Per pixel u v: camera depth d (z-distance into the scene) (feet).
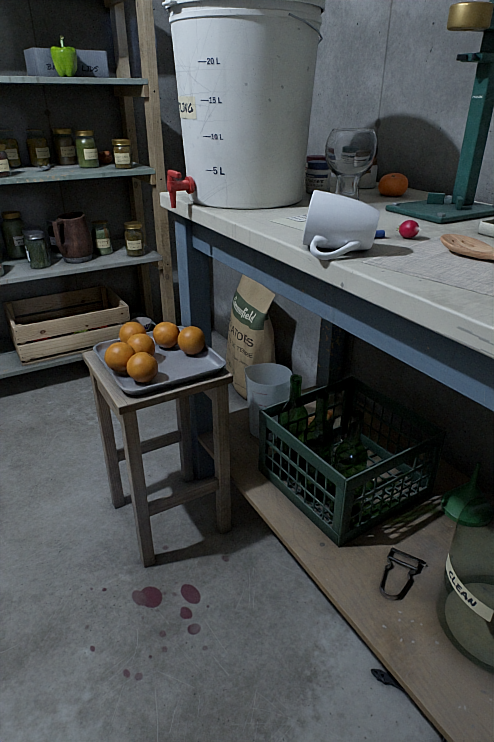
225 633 3.839
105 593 4.140
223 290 8.071
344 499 3.596
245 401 6.728
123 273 7.997
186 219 4.049
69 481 5.329
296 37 3.070
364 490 3.702
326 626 3.893
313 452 3.786
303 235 2.772
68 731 3.245
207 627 3.881
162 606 4.038
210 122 3.267
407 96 4.193
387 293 2.163
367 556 3.756
